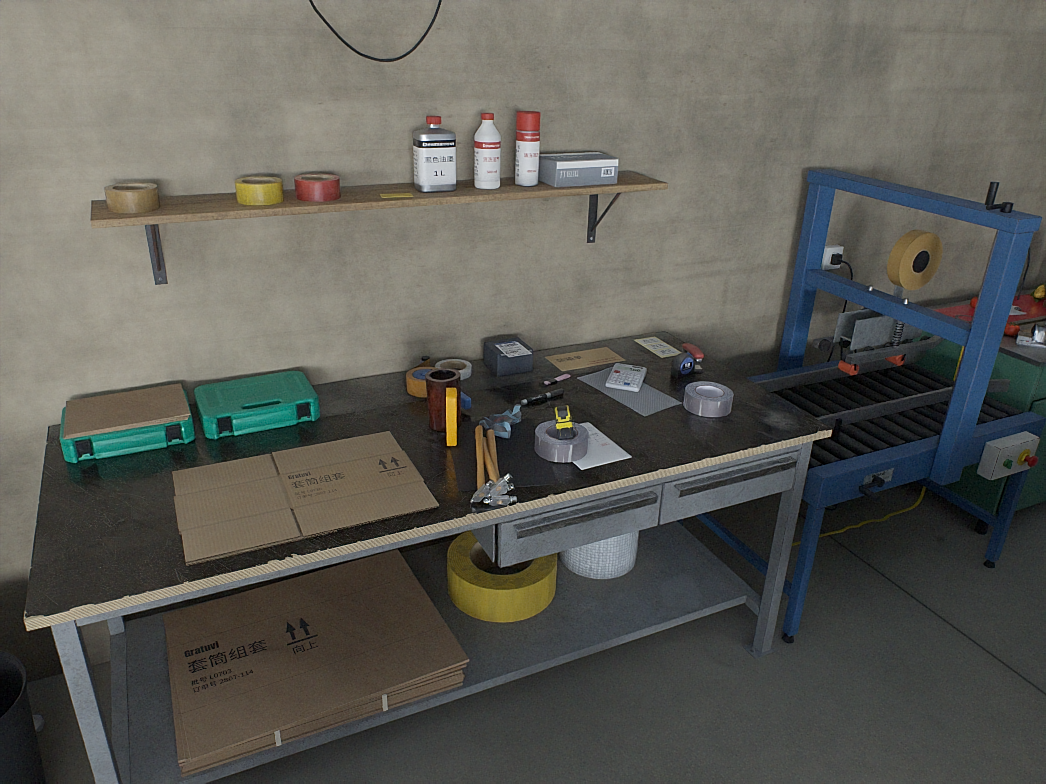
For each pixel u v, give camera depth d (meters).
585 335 2.690
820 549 3.023
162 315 2.077
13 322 1.934
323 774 2.067
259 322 2.194
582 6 2.237
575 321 2.650
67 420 1.922
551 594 2.451
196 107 1.922
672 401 2.292
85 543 1.611
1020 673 2.468
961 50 2.918
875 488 2.422
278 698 1.998
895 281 2.596
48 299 1.947
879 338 2.604
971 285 3.484
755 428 2.158
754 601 2.499
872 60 2.758
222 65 1.911
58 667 2.339
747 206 2.773
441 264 2.361
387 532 1.675
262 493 1.783
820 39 2.629
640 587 2.538
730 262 2.839
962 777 2.117
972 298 3.281
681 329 2.864
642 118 2.459
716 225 2.747
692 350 2.503
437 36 2.100
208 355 2.169
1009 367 2.892
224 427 2.007
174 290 2.065
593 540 1.985
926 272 2.610
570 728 2.225
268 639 2.185
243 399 2.081
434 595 2.474
